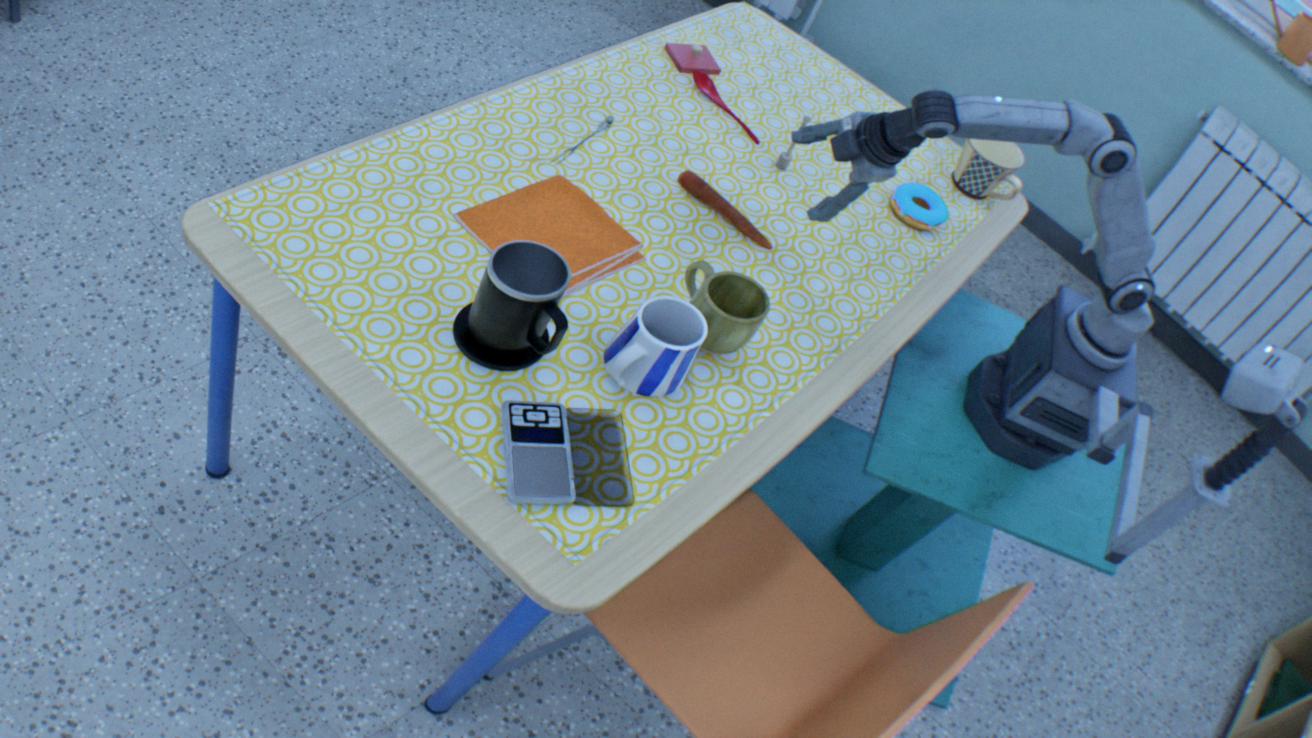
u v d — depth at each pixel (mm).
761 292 1163
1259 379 667
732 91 1622
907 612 1619
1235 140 1884
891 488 1646
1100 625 1598
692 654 1156
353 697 1439
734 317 1121
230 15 2791
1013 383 1307
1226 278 1994
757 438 1097
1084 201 2419
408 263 1236
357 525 1691
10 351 1857
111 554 1575
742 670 1142
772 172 1474
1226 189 1936
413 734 1398
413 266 1234
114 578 1541
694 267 1203
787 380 1168
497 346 1110
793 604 1224
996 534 1783
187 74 2568
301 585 1587
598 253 1287
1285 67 1762
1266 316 1908
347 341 1133
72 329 1922
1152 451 1987
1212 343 2170
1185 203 2049
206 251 1206
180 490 1693
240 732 1364
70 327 1924
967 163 1479
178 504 1671
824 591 1243
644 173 1428
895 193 1439
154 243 2123
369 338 1141
